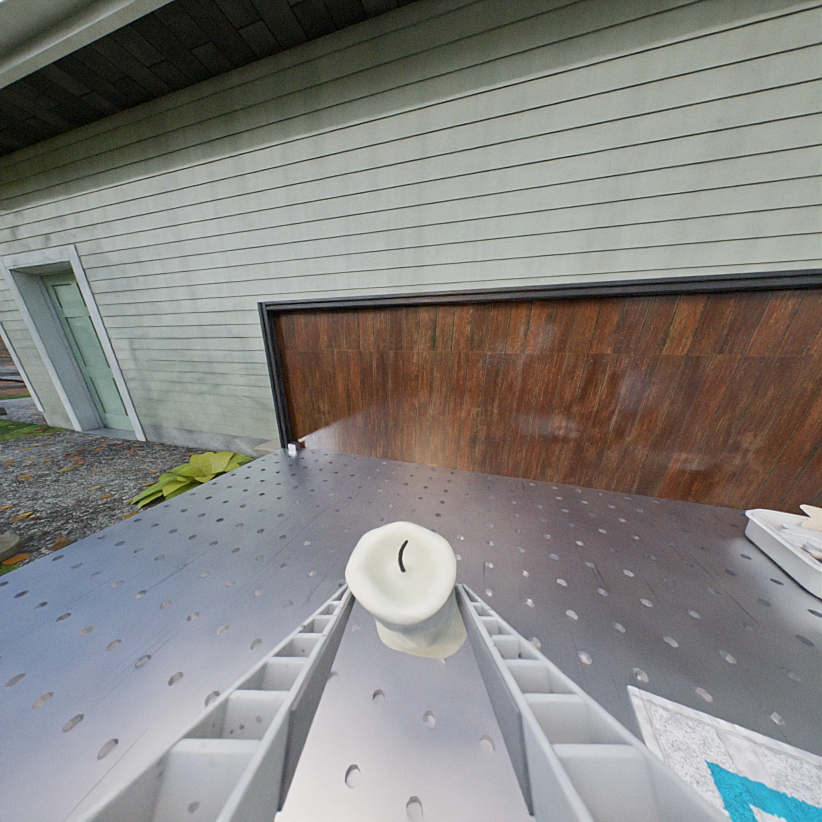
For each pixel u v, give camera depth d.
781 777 0.209
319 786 0.204
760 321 0.468
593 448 0.624
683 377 0.528
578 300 0.539
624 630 0.324
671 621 0.333
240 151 1.406
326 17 1.085
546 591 0.373
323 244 1.447
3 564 1.087
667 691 0.264
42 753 0.220
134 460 2.109
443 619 0.104
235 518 0.528
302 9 1.060
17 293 2.348
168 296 1.877
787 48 0.829
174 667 0.280
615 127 0.993
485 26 1.000
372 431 0.802
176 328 1.961
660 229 1.049
